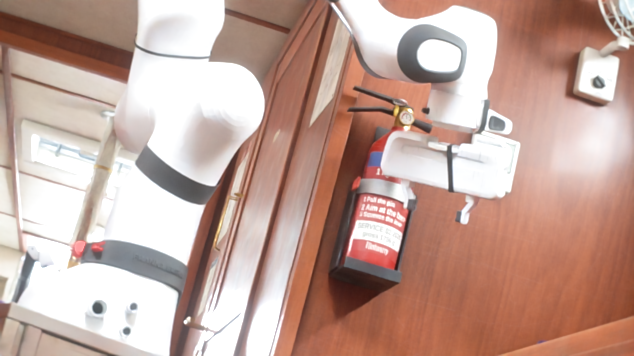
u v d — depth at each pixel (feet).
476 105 5.955
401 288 6.543
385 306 6.499
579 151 6.983
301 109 8.491
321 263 6.478
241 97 4.711
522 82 7.006
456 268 6.640
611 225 6.915
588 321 6.740
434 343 6.510
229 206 12.067
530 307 6.682
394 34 5.834
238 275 9.455
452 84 5.922
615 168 7.010
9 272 26.239
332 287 6.460
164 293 4.687
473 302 6.615
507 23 7.079
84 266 4.654
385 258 6.234
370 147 6.508
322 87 7.907
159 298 4.625
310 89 8.542
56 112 15.829
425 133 6.792
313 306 6.412
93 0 11.907
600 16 7.238
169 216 4.747
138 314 4.587
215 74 4.709
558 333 6.682
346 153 6.659
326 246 6.507
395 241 6.290
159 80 4.982
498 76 6.981
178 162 4.755
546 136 6.957
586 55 7.038
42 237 24.115
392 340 6.462
